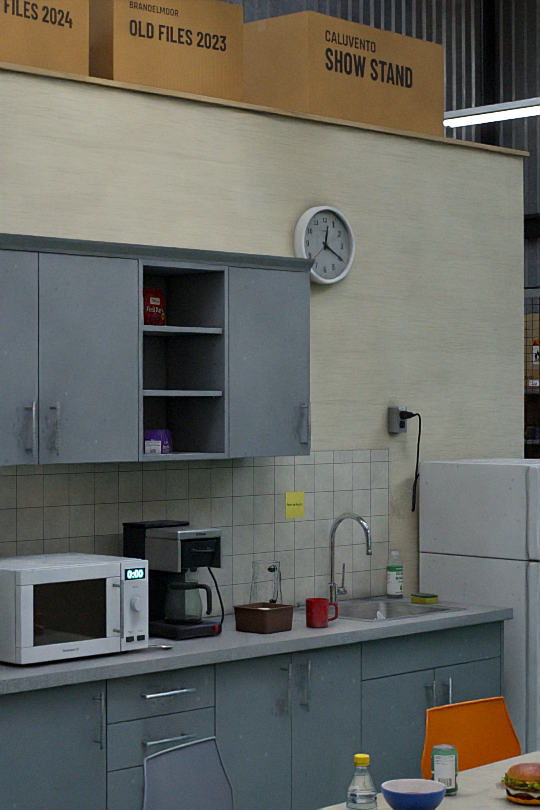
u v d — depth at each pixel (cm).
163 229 594.1
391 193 679.3
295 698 557.6
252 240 624.7
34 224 554.6
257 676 545.3
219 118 613.0
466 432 712.8
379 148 674.3
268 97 678.4
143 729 511.4
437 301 699.5
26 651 490.0
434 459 698.0
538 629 640.9
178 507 598.1
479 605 642.5
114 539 577.6
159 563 553.7
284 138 636.5
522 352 740.3
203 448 577.1
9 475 546.8
